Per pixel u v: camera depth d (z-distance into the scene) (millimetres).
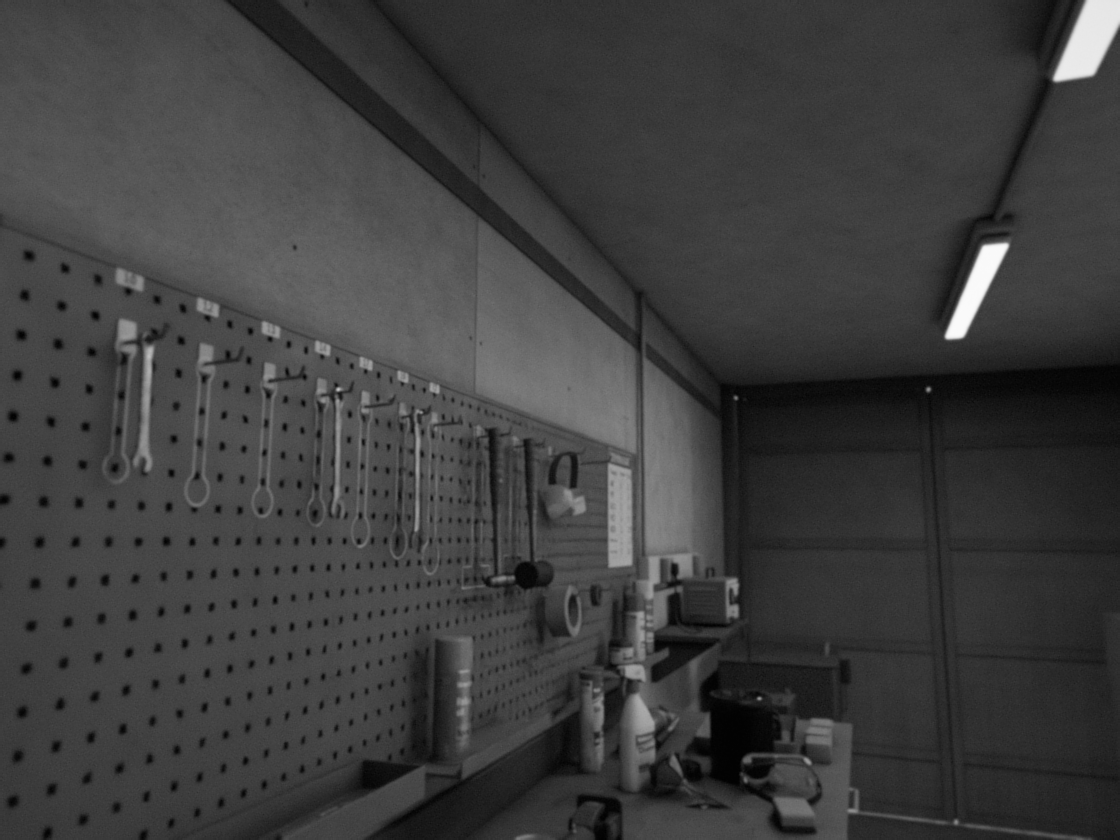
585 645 2301
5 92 813
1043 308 3348
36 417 793
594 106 1797
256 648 1062
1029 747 4333
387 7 1469
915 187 2205
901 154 2018
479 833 1628
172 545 940
